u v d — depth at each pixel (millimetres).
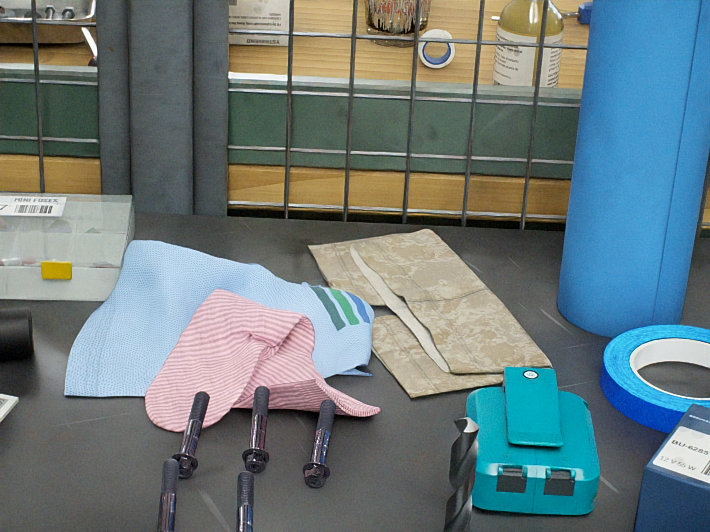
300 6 1754
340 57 1608
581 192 1095
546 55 1438
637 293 1102
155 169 1269
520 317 1143
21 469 942
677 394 1056
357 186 1357
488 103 1268
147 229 1244
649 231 1079
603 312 1114
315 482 939
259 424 965
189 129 1255
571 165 1347
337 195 1361
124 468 949
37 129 1278
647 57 1022
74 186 1359
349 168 1292
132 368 1049
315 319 1095
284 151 1289
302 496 932
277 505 922
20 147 1342
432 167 1348
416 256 1211
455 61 1614
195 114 1264
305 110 1324
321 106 1322
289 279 1179
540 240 1260
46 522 897
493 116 1326
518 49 1435
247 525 876
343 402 1020
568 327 1133
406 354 1082
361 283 1174
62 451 962
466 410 982
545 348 1104
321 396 980
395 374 1058
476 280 1171
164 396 1015
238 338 1049
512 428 938
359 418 1011
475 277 1176
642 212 1072
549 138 1335
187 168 1269
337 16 1729
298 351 1069
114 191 1296
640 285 1099
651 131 1044
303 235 1248
